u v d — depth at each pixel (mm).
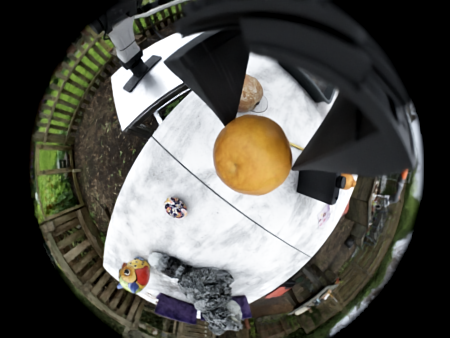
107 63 529
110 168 868
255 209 259
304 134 264
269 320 1154
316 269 1095
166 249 243
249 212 258
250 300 292
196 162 241
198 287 176
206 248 254
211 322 93
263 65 243
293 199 269
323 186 176
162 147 235
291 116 258
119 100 266
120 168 888
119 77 252
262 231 265
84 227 589
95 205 843
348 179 233
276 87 250
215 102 71
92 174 826
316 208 283
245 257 266
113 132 851
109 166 865
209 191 247
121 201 225
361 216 776
